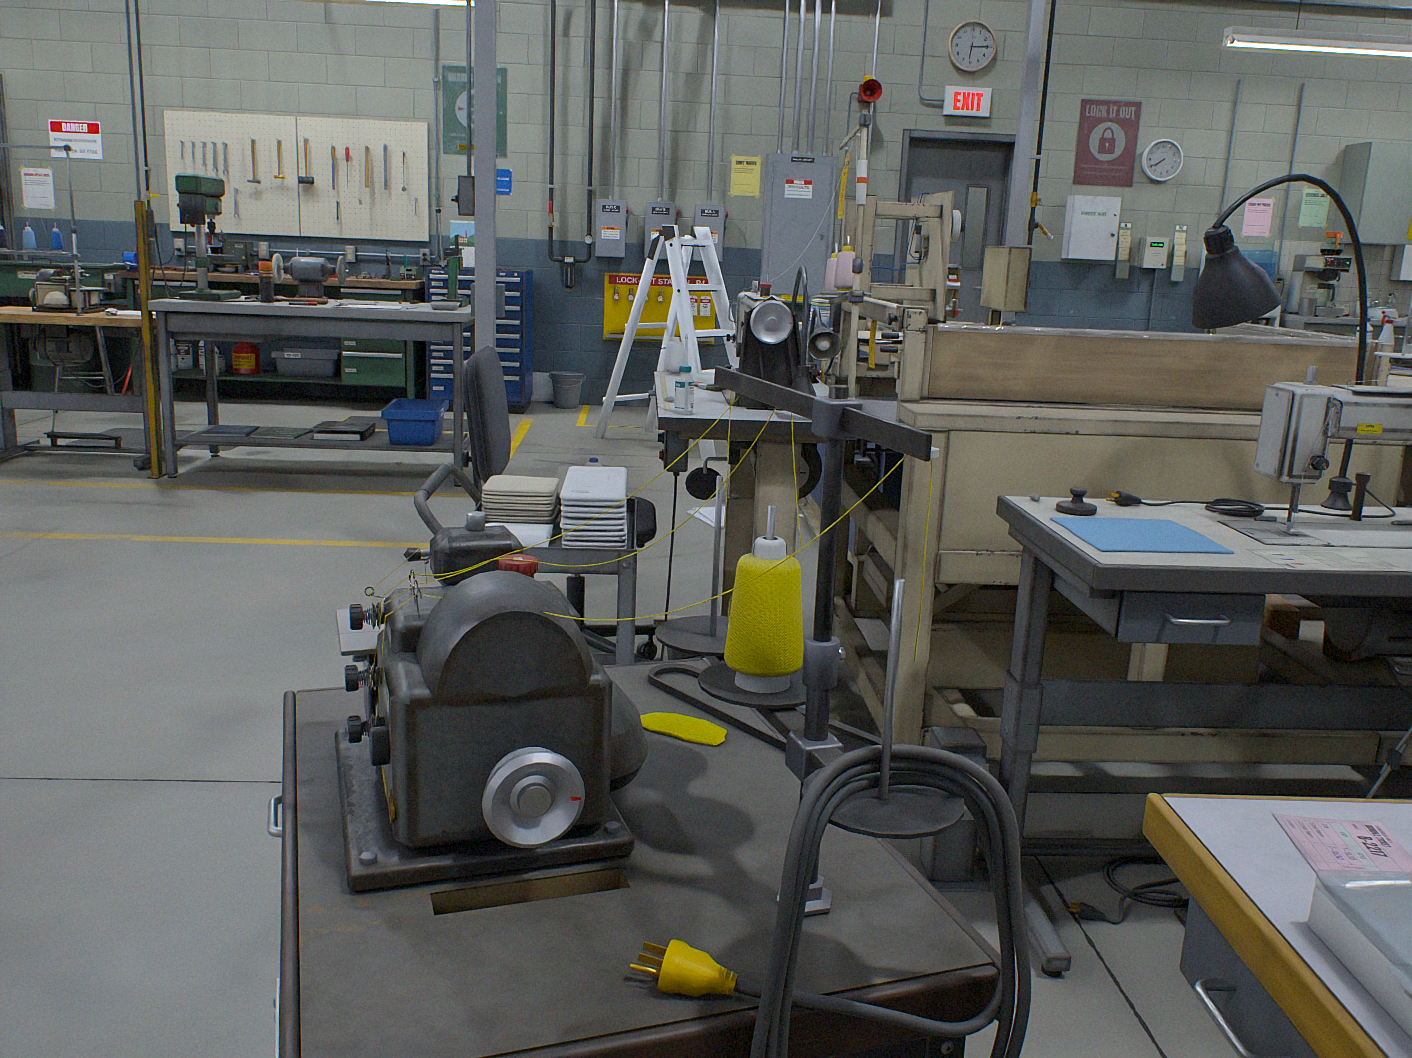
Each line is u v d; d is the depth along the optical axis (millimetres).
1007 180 8878
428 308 5843
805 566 4641
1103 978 2045
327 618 3770
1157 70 8647
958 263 9039
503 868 857
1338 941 796
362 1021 693
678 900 837
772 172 8513
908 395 2611
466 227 8611
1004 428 2489
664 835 928
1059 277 8952
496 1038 684
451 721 825
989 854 731
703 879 866
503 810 810
